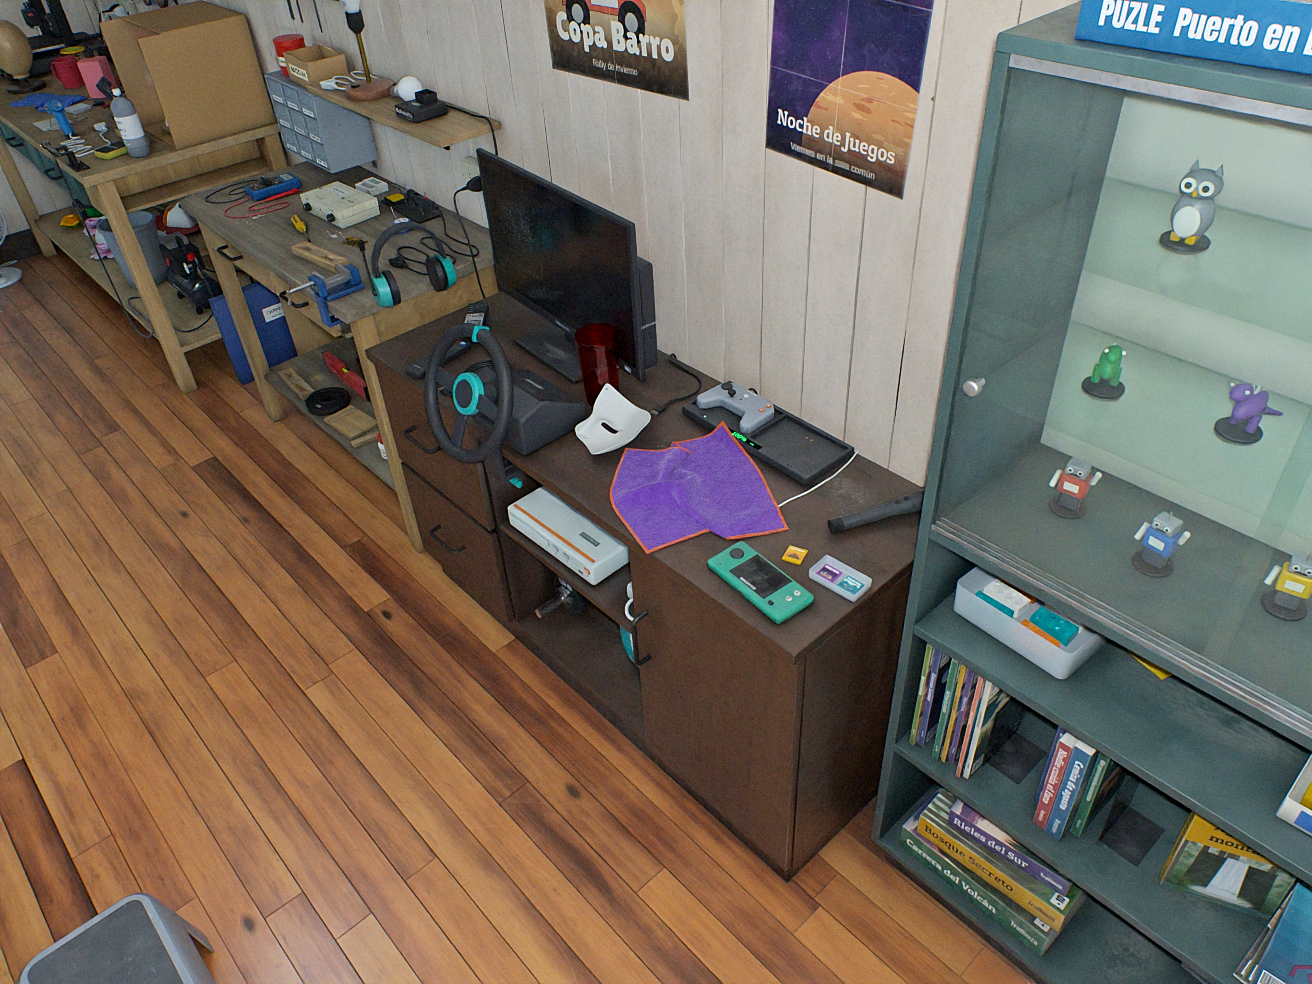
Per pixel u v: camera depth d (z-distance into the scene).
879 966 1.805
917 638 1.555
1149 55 0.909
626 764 2.176
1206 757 1.311
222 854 2.054
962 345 1.211
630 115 1.958
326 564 2.745
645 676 1.925
